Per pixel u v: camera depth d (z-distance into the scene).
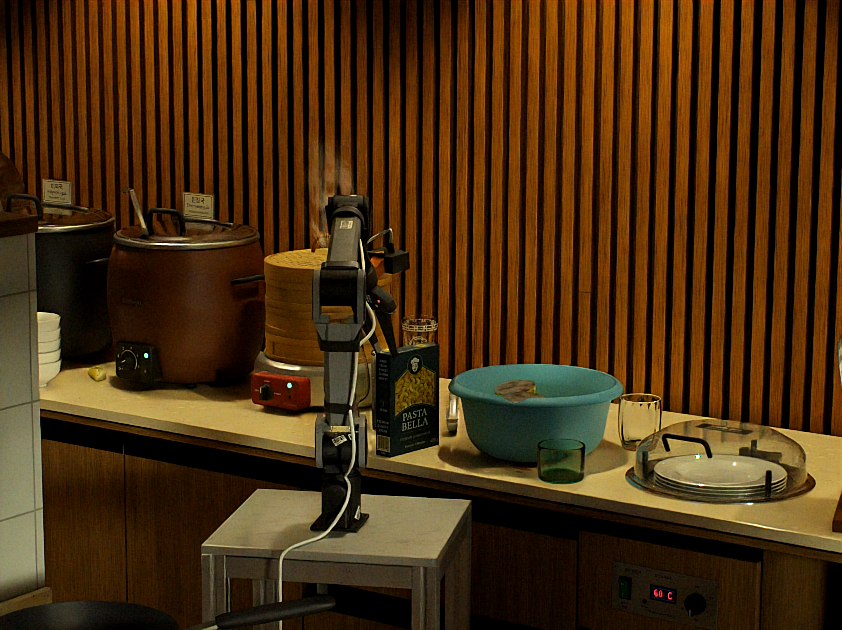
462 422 4.156
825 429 4.086
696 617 3.572
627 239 4.256
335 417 3.512
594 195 4.296
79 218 4.645
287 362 4.247
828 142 3.981
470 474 3.765
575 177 4.311
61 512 4.399
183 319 4.367
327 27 4.601
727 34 4.065
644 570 3.617
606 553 3.657
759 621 3.529
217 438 4.091
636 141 4.230
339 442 3.540
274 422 4.148
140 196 4.981
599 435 3.858
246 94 4.776
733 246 4.142
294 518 3.604
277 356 4.266
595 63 4.243
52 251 4.583
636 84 4.211
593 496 3.626
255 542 3.463
